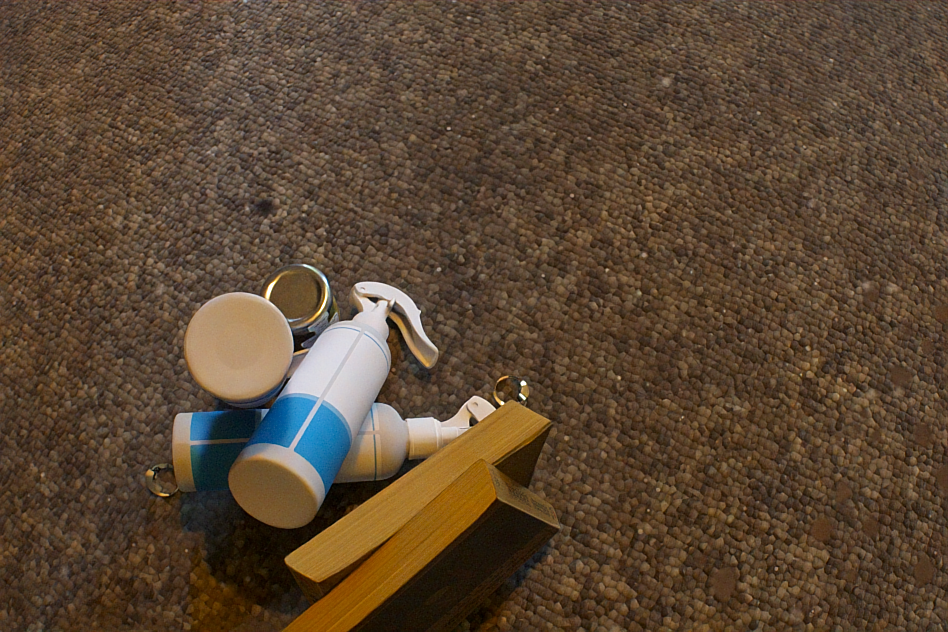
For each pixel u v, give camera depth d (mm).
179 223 537
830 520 444
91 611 426
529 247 524
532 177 547
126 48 611
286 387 385
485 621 426
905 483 451
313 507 340
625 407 477
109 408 480
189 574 437
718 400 477
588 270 516
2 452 468
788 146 557
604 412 476
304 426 353
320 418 362
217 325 304
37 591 430
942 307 500
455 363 491
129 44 613
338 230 532
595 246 523
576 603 429
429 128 566
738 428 469
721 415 473
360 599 261
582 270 516
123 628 423
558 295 509
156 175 555
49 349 498
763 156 553
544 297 508
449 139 562
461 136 563
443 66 591
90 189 552
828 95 577
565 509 452
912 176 545
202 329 302
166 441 471
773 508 448
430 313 505
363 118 571
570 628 423
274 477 336
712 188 542
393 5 620
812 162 551
